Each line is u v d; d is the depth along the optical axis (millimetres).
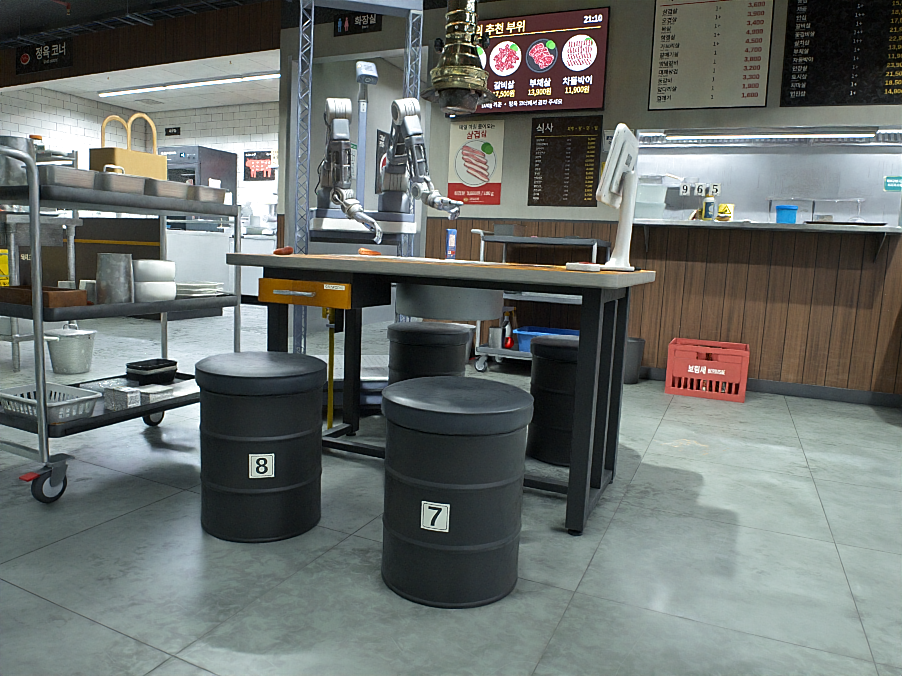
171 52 5483
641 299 4061
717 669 1174
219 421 1579
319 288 1835
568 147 4150
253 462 1579
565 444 2306
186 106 8684
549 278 1542
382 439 2550
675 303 3977
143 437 2420
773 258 3720
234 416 1564
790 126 3608
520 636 1262
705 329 3919
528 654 1204
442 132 4508
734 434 2845
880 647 1249
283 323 2099
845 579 1533
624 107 3982
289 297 1882
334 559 1546
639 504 1981
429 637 1246
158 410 2065
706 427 2949
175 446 2335
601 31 3932
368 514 1821
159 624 1238
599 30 3936
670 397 3574
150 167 2265
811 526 1851
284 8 4952
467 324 4472
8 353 3973
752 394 3751
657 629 1302
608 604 1393
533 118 4226
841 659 1209
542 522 1819
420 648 1209
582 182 4136
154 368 2402
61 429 1765
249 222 7819
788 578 1533
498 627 1291
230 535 1608
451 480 1315
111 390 2040
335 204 2546
